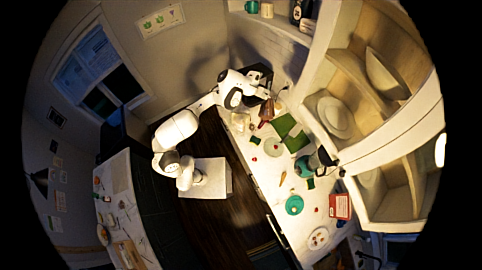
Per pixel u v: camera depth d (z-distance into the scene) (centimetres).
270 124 108.1
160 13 88.2
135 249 58.6
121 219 73.8
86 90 98.1
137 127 167.9
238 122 94.1
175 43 135.9
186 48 150.7
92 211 119.1
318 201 74.2
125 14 62.6
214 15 121.9
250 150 99.2
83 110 115.9
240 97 52.9
